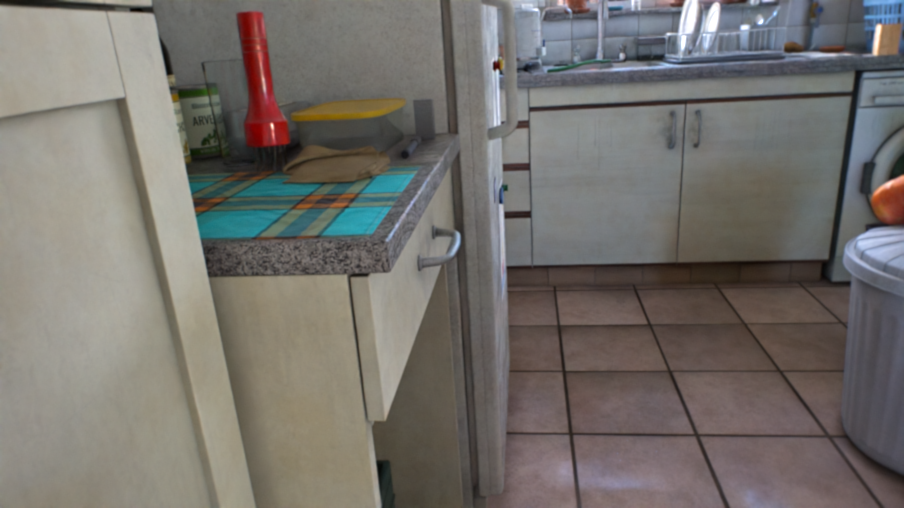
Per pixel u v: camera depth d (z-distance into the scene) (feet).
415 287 2.474
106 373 1.334
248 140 2.679
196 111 3.151
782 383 6.208
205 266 1.699
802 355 6.693
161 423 1.526
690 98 7.730
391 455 4.276
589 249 8.508
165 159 1.524
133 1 1.414
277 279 1.793
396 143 3.303
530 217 8.437
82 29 1.250
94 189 1.310
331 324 1.824
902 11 7.460
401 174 2.525
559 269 8.811
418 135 3.379
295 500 2.057
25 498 1.115
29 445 1.127
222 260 1.783
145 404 1.465
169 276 1.529
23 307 1.121
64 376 1.215
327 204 2.127
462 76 3.600
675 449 5.347
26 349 1.125
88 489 1.272
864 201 7.958
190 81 3.768
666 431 5.589
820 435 5.418
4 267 1.082
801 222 8.100
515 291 8.826
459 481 4.292
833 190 7.926
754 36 7.655
